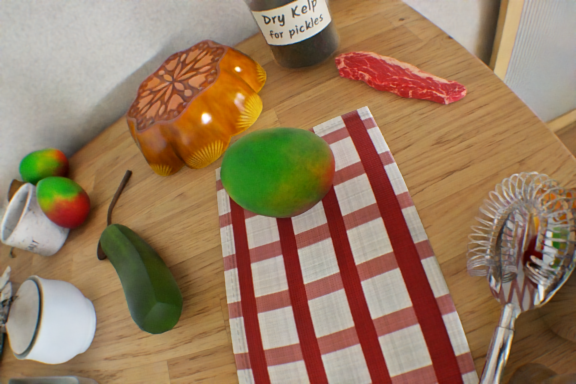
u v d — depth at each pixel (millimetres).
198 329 228
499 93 219
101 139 440
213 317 228
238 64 300
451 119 227
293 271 219
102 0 290
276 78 329
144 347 239
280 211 194
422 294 179
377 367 169
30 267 378
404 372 161
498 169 194
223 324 223
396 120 246
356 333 184
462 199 197
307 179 184
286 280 218
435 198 205
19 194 338
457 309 168
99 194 369
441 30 275
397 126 243
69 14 285
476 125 216
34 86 342
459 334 160
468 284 172
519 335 145
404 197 213
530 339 141
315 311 200
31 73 324
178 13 344
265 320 209
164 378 218
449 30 478
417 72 249
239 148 170
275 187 176
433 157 219
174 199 303
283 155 173
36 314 208
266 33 278
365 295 193
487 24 478
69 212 307
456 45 259
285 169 174
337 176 240
